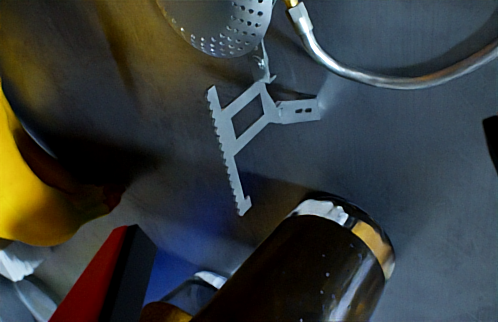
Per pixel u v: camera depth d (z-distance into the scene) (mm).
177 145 298
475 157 197
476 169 199
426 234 233
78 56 302
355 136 223
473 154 196
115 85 298
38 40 315
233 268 344
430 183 215
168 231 364
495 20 164
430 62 185
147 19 252
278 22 211
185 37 162
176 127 289
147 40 261
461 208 214
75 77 316
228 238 326
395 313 277
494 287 228
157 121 296
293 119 209
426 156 208
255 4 142
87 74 307
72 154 377
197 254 360
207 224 330
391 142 214
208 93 161
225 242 330
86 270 77
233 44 154
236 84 244
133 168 340
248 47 155
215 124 167
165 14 161
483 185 202
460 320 253
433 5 172
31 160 369
